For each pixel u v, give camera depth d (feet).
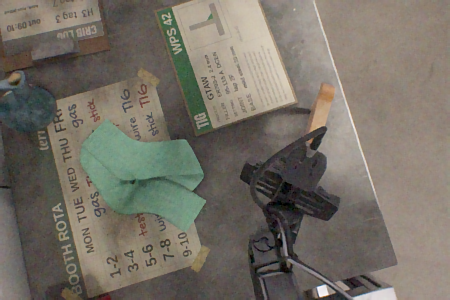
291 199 1.463
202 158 2.202
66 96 2.252
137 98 2.248
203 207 2.164
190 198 2.161
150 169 2.177
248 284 2.107
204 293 2.100
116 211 2.150
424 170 4.693
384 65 4.876
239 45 2.287
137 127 2.224
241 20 2.309
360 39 4.924
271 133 2.222
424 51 4.902
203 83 2.255
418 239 4.579
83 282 2.105
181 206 2.154
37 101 2.004
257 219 2.155
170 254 2.126
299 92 2.256
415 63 4.880
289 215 1.439
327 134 2.221
